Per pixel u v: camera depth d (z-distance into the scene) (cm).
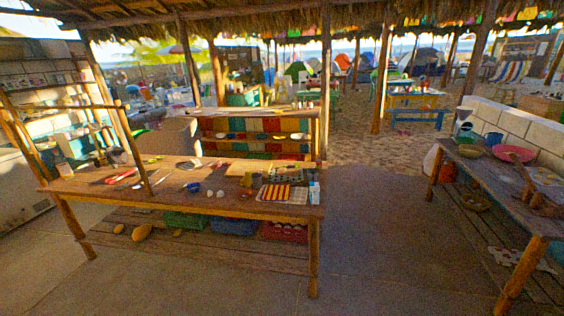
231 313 170.0
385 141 459.4
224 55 545.2
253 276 197.2
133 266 213.4
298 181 173.1
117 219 235.8
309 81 784.7
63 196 191.2
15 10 308.0
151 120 619.6
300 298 177.5
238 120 374.6
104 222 232.5
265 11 319.9
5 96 273.8
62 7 373.8
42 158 165.3
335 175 346.4
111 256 225.7
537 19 803.7
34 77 327.8
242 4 340.9
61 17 359.8
